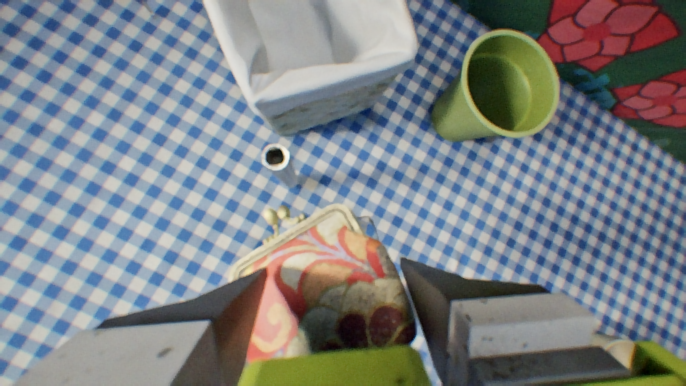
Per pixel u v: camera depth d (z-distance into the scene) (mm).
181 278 298
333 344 118
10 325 268
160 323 77
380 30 234
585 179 406
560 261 386
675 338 410
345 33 285
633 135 430
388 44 219
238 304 95
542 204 389
